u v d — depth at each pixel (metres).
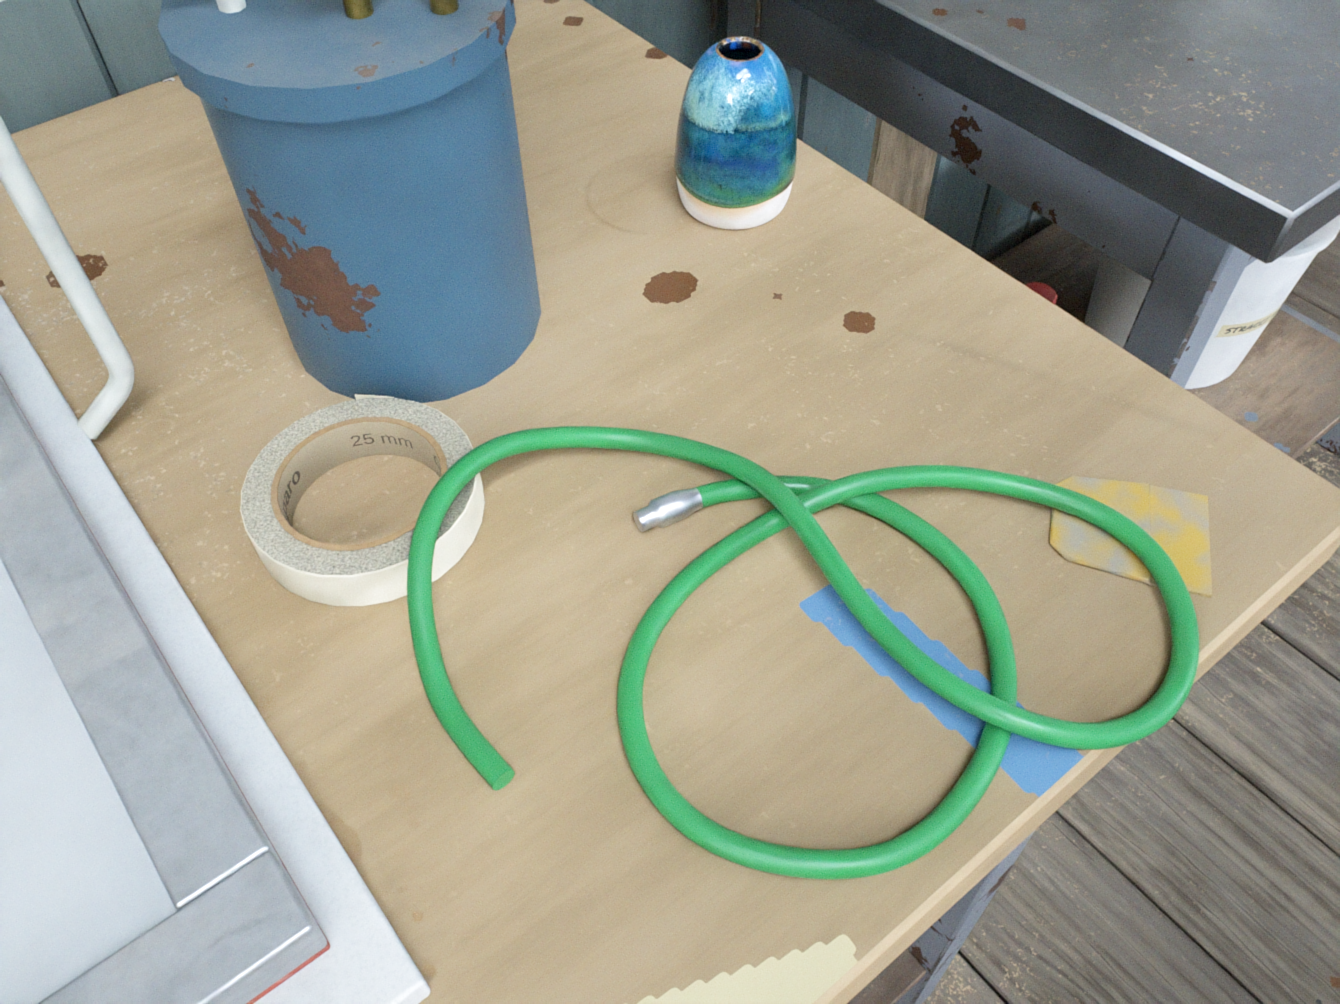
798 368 0.590
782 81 0.611
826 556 0.485
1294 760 1.387
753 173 0.629
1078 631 0.484
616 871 0.419
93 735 0.414
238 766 0.431
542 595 0.499
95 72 0.763
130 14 0.754
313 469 0.539
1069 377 0.583
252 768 0.430
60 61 0.745
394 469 0.548
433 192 0.487
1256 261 1.339
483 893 0.414
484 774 0.435
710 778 0.442
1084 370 0.586
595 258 0.651
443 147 0.475
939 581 0.502
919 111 0.929
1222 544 0.513
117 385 0.543
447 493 0.490
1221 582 0.499
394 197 0.479
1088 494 0.529
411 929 0.406
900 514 0.513
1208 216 0.714
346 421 0.535
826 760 0.447
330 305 0.526
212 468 0.550
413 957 0.400
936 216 1.610
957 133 0.908
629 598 0.498
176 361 0.599
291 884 0.380
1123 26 0.814
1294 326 1.629
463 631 0.488
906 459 0.548
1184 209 0.726
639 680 0.460
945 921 0.970
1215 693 1.448
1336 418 1.511
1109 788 1.366
